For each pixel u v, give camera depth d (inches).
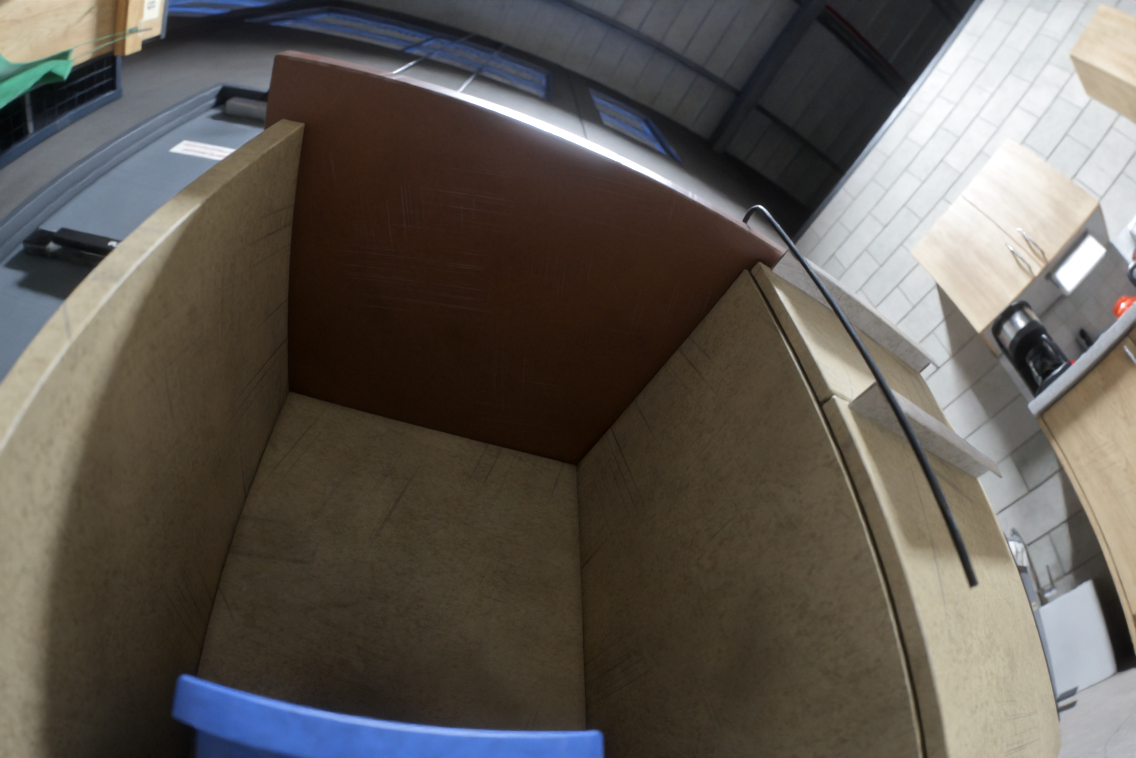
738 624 13.36
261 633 15.86
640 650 17.70
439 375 22.95
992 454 56.51
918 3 116.80
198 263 9.40
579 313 20.04
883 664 8.27
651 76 173.40
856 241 96.22
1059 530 41.13
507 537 24.24
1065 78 35.61
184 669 12.11
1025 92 46.42
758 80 149.86
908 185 80.83
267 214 12.87
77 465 5.90
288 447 21.63
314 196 14.98
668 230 16.75
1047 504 44.34
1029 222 44.27
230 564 16.89
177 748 10.57
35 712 3.66
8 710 2.91
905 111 80.47
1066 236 37.68
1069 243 37.78
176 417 10.39
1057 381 33.53
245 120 47.91
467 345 21.41
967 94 61.48
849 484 11.12
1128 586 19.99
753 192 148.49
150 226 7.30
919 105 75.88
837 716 8.80
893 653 8.15
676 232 16.80
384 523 21.70
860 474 10.91
